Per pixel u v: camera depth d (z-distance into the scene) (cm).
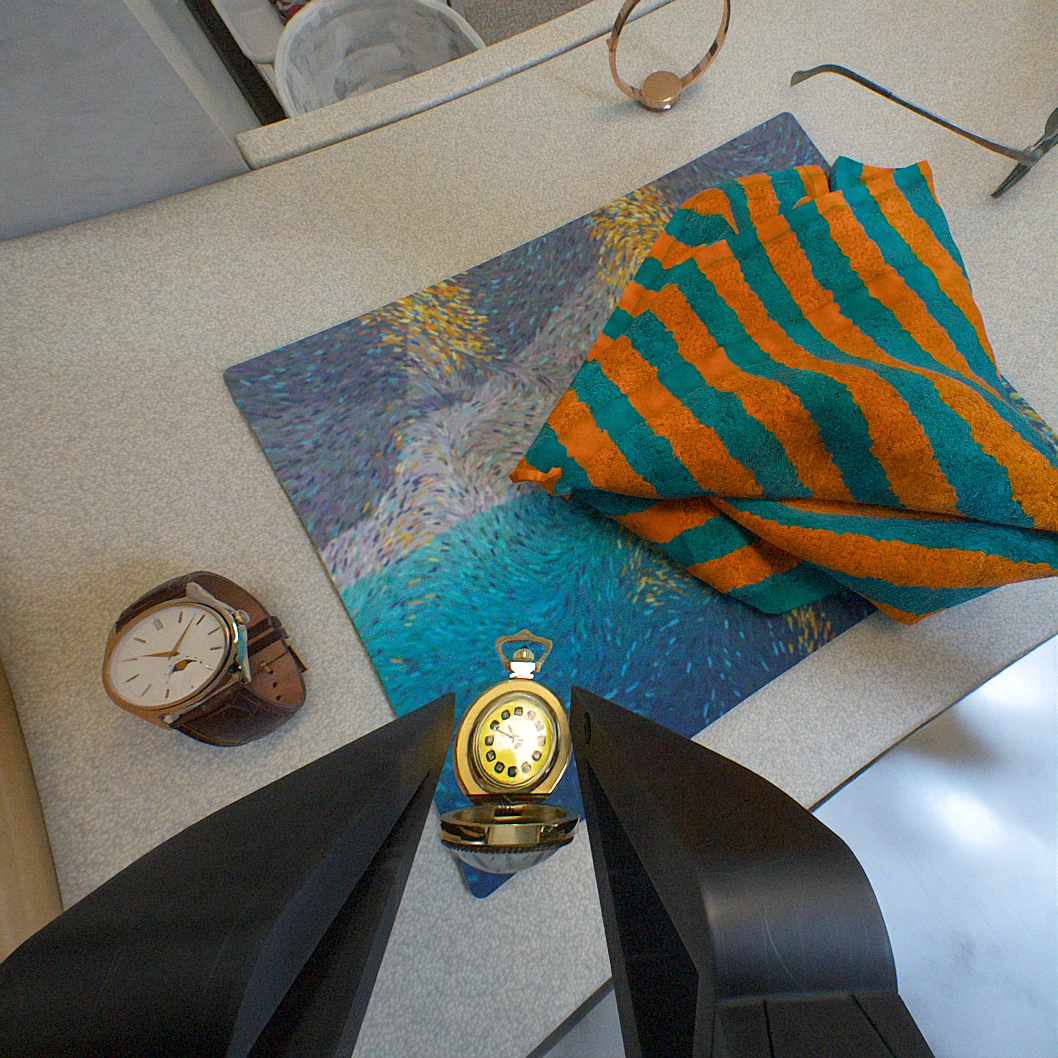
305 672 24.5
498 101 33.1
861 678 26.0
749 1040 5.8
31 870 21.7
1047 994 39.2
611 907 9.7
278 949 5.9
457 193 31.4
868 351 26.4
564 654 25.0
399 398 27.7
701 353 25.1
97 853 22.7
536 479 22.9
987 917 40.0
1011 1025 38.7
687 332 25.4
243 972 5.5
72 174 27.8
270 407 27.1
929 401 23.1
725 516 25.9
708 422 22.7
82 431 26.6
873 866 40.1
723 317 26.1
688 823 7.2
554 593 25.7
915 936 39.3
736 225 30.5
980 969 39.2
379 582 25.3
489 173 31.8
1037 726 43.3
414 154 31.8
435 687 24.3
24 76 24.6
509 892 23.0
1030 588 27.7
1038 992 39.2
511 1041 22.0
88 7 23.8
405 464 26.8
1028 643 27.0
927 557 23.0
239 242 29.6
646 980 8.8
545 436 23.7
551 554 26.1
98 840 22.8
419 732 10.4
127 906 6.0
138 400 27.1
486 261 30.0
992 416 23.4
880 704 25.8
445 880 22.9
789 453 23.8
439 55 106.7
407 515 26.2
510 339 29.0
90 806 23.0
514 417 27.8
